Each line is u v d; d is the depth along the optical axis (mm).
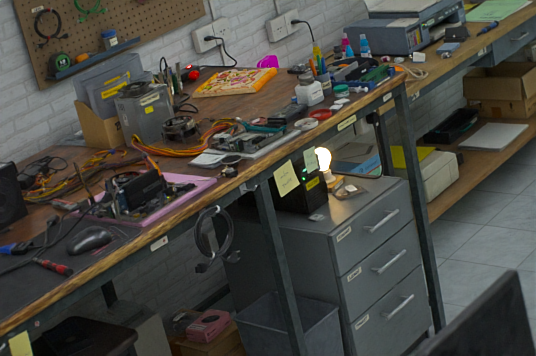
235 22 3944
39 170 3043
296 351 3000
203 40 3786
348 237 3146
